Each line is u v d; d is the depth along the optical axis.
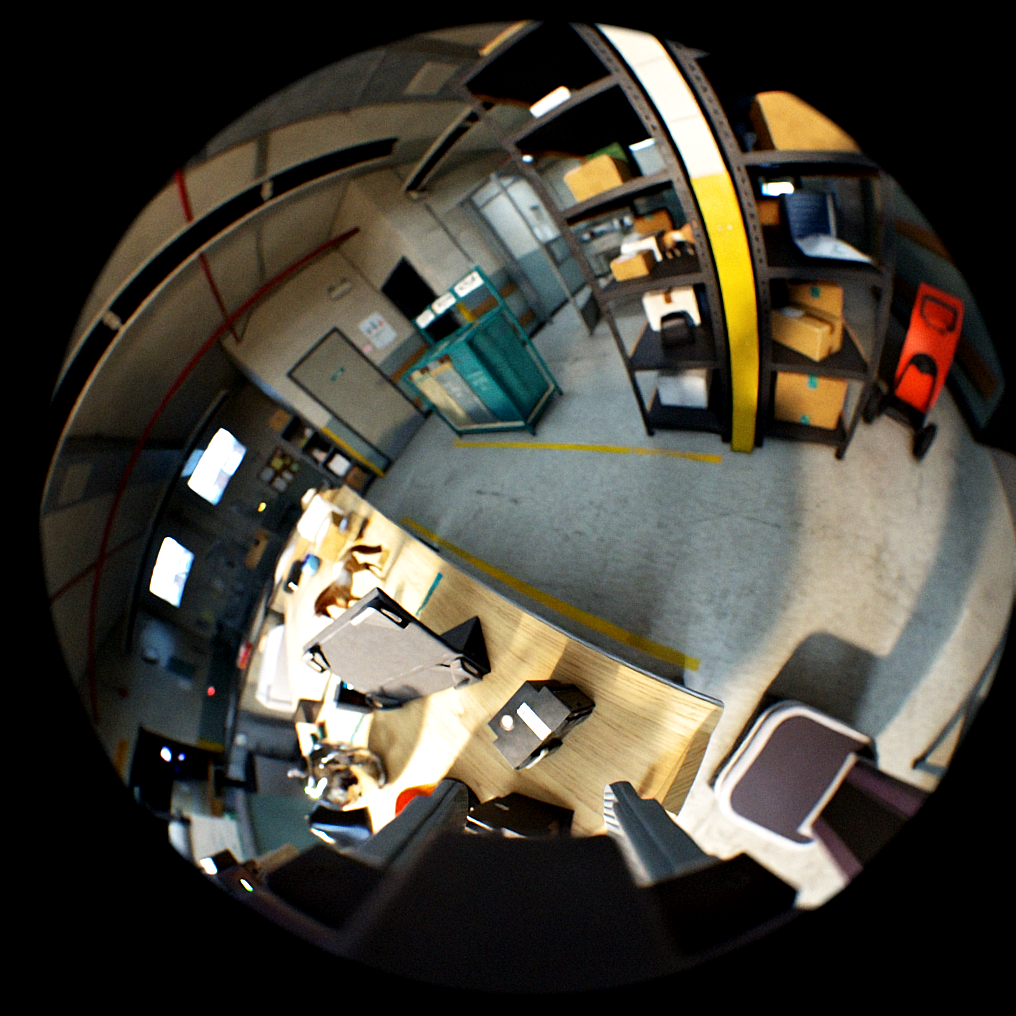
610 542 1.276
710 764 0.545
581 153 0.591
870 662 0.374
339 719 0.411
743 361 0.732
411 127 0.775
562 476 1.695
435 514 2.273
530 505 1.707
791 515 0.831
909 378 0.345
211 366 1.809
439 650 0.288
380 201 1.485
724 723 0.610
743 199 0.284
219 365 1.997
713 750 0.572
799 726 0.348
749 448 1.054
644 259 0.738
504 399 1.926
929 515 0.351
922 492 0.398
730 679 0.688
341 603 0.465
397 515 2.713
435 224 2.055
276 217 0.877
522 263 3.158
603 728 0.219
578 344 2.711
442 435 3.225
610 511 1.370
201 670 2.099
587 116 0.276
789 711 0.392
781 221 0.505
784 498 0.880
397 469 3.524
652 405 1.457
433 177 1.692
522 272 2.992
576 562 1.317
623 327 2.442
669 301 1.017
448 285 2.504
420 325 2.130
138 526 1.383
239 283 1.221
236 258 0.891
